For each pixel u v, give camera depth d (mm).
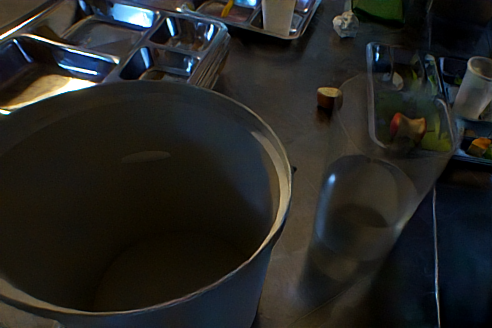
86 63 530
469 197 582
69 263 336
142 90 311
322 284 449
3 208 257
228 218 414
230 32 748
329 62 743
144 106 316
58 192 309
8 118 259
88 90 291
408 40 854
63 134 292
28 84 507
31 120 273
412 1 963
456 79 786
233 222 413
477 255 516
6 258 244
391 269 479
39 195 291
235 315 298
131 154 345
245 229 404
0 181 256
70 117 289
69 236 333
